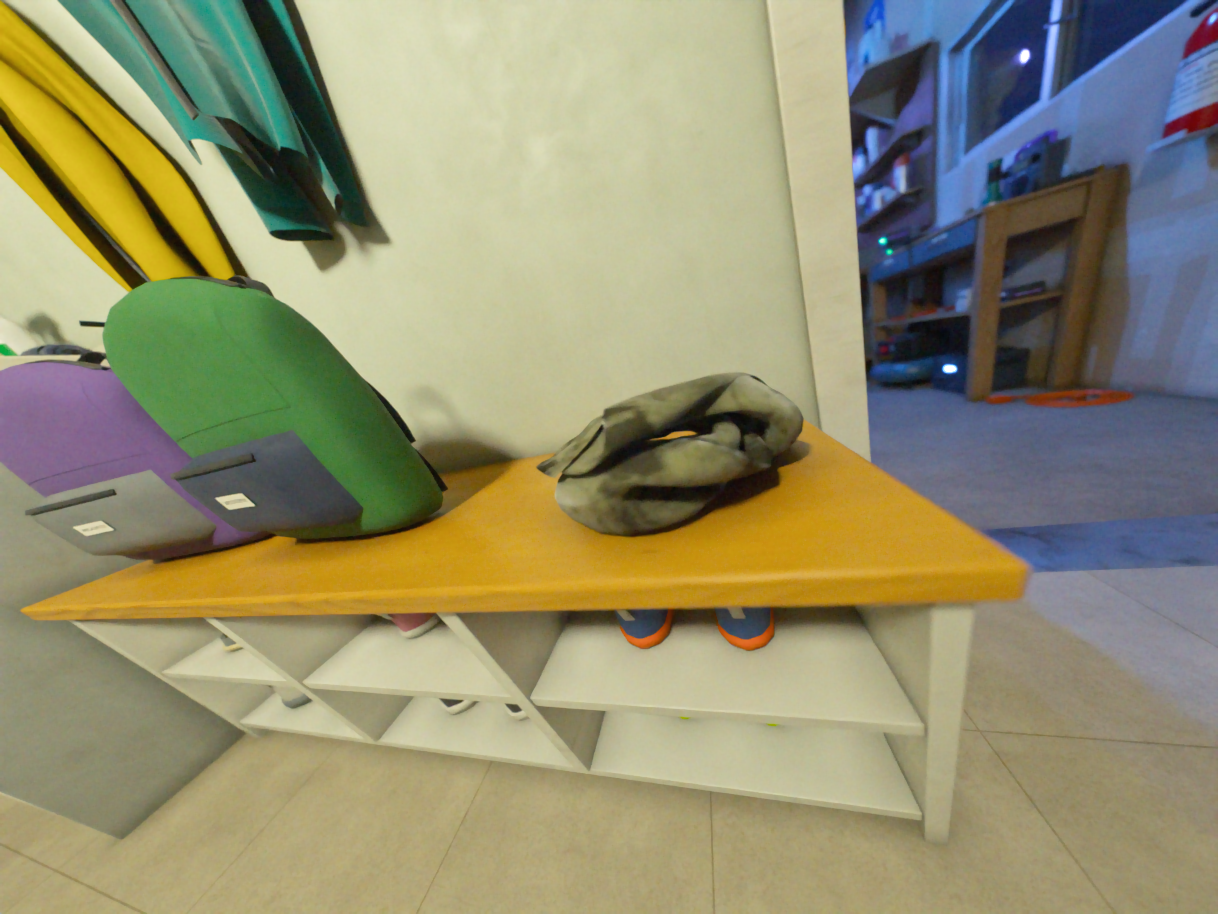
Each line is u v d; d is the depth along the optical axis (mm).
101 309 677
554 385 571
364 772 510
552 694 331
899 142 1804
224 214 533
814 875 314
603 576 210
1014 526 687
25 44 432
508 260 488
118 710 522
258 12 391
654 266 456
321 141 449
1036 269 1390
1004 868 293
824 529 203
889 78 1758
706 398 270
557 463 284
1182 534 565
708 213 417
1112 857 286
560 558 244
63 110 443
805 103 347
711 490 254
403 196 472
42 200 481
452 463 702
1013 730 380
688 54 355
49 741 468
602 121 394
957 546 164
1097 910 264
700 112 375
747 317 465
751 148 381
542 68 381
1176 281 1008
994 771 352
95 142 458
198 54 345
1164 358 1079
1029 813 319
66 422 400
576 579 214
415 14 379
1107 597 500
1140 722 361
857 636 314
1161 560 532
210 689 579
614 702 308
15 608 469
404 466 373
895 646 255
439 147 436
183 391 321
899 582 160
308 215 478
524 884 354
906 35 1705
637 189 419
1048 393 1328
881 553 172
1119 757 340
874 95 1868
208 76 348
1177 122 846
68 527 438
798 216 392
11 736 447
